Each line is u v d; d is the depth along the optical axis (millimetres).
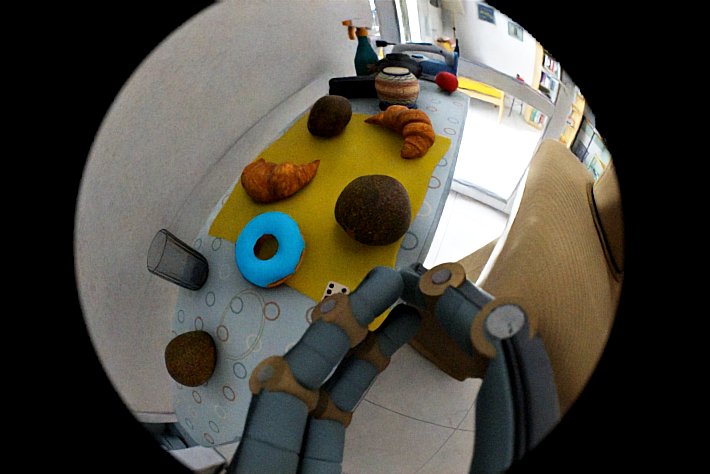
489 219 1116
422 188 266
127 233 184
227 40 167
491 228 1089
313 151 336
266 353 209
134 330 206
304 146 348
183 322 242
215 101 249
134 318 210
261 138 403
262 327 224
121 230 169
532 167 168
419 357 885
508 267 111
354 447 689
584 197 80
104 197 113
